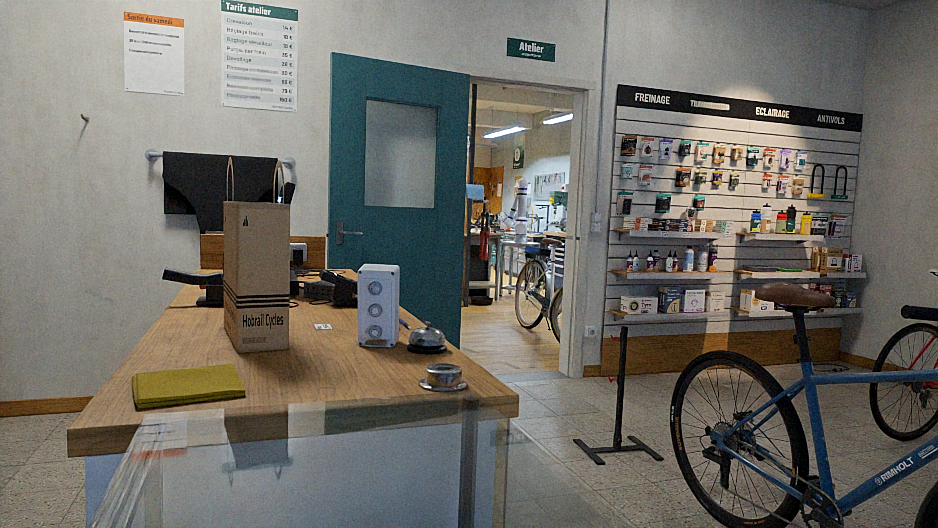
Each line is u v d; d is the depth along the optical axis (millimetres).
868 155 5024
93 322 3324
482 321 6449
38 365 3256
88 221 3266
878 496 2683
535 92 8627
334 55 3387
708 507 2453
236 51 3424
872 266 4988
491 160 13098
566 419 3524
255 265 1191
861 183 5082
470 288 7804
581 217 4284
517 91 8533
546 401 3841
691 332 4687
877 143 4951
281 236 1208
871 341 4993
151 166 3342
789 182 4866
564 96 8787
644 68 4340
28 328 3223
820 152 4946
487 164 13125
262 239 1192
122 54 3240
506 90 8475
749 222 4769
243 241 1175
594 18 4165
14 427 3088
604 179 4322
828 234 5065
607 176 4328
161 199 3375
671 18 4373
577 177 4304
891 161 4841
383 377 1064
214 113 3422
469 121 10732
